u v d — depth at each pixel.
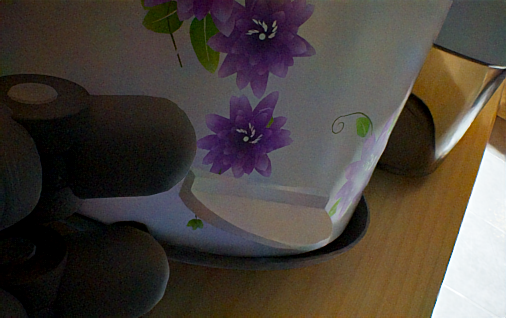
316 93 0.240
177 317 0.328
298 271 0.371
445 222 0.437
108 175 0.120
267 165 0.247
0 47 0.248
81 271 0.125
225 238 0.256
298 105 0.240
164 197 0.243
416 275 0.397
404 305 0.378
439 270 0.406
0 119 0.108
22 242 0.126
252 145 0.241
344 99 0.248
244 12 0.220
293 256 0.289
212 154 0.239
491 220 1.883
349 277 0.380
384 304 0.374
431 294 0.390
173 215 0.247
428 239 0.421
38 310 0.121
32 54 0.238
